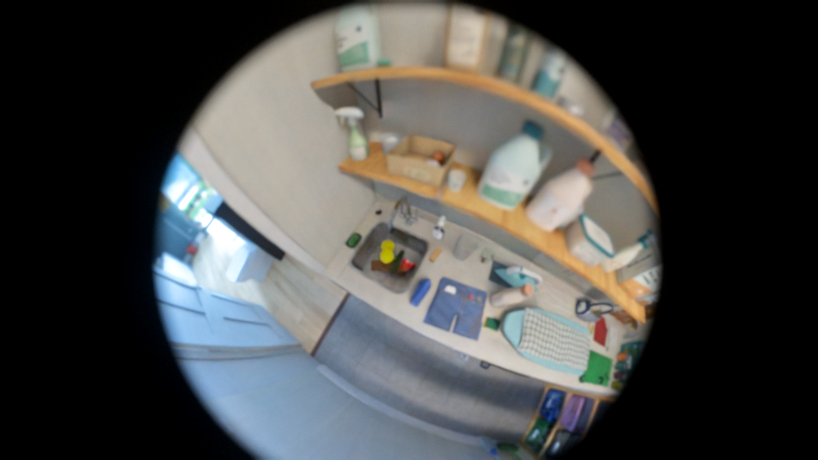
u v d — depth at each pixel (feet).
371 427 2.479
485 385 3.973
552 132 0.914
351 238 2.922
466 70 0.650
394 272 3.242
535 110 0.855
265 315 4.516
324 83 0.846
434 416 3.572
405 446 2.148
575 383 1.542
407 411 3.681
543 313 2.070
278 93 0.743
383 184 2.932
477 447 2.491
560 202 1.033
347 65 0.821
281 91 0.753
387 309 2.457
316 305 5.250
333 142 1.699
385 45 0.824
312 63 0.763
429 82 1.109
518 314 2.102
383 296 2.552
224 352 1.643
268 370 2.320
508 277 2.504
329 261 2.858
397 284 3.187
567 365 1.585
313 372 3.556
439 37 0.639
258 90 0.572
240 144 0.737
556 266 2.239
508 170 1.114
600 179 0.859
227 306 2.972
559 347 1.759
